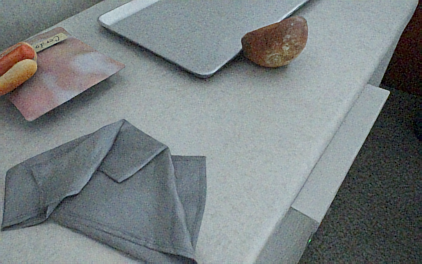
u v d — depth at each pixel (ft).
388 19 1.991
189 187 1.203
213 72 1.598
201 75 1.627
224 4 2.199
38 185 1.203
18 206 1.157
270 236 1.105
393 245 3.896
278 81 1.623
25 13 2.210
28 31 2.272
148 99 1.561
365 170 4.647
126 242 1.044
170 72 1.705
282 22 1.474
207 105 1.519
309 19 2.028
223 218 1.116
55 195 1.134
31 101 1.396
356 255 3.827
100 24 1.952
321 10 2.100
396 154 4.826
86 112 1.510
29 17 2.241
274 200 1.158
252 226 1.093
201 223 1.106
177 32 1.971
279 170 1.247
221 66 1.628
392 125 5.228
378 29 1.918
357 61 1.711
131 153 1.298
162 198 1.148
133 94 1.590
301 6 2.117
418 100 5.606
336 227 4.071
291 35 1.476
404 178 4.535
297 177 1.229
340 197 4.359
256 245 1.056
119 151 1.321
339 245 3.914
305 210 1.179
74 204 1.133
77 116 1.493
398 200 4.304
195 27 2.006
